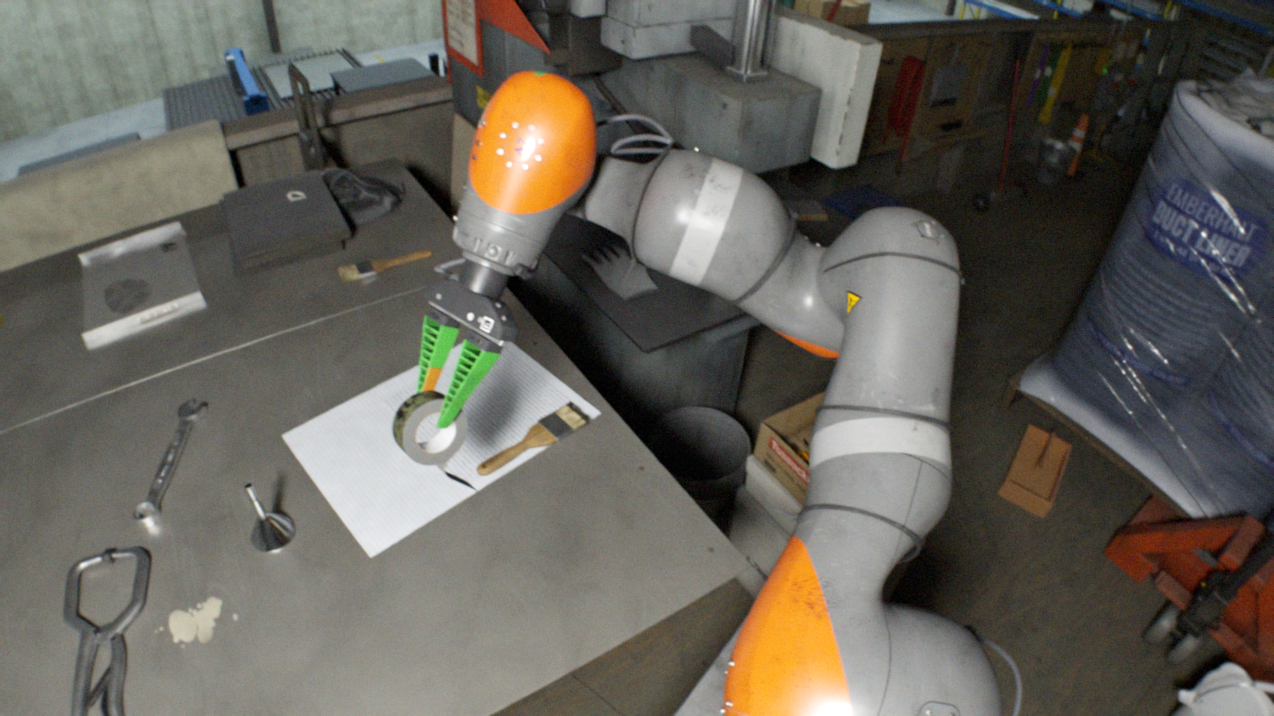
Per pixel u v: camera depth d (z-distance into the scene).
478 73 1.777
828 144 1.410
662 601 0.875
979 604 1.984
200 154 1.725
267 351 1.199
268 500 0.952
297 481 0.983
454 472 1.016
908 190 4.058
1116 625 1.915
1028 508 2.263
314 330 1.251
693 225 0.675
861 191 3.394
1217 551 1.773
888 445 0.592
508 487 1.003
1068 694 1.747
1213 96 1.875
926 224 0.649
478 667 0.791
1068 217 4.066
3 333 1.195
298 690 0.746
